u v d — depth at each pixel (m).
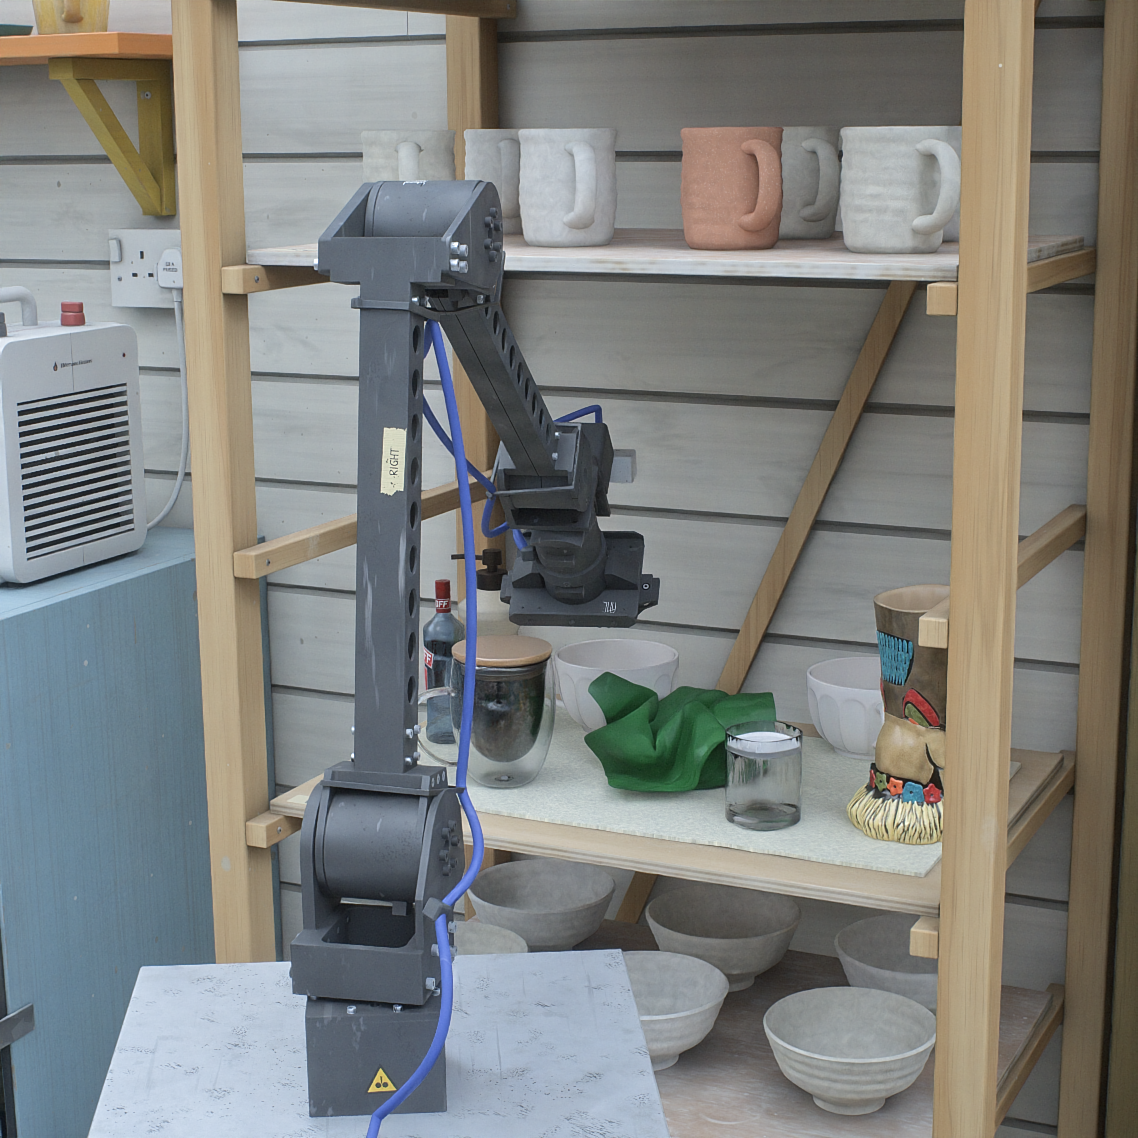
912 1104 1.770
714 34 2.018
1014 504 1.485
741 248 1.658
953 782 1.521
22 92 2.391
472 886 2.100
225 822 1.824
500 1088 1.300
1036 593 1.983
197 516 1.773
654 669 1.968
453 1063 1.336
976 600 1.487
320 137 2.229
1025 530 1.975
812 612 2.087
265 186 2.272
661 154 2.067
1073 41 1.868
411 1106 1.267
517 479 1.694
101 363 2.171
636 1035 1.374
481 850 1.288
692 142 1.653
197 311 1.733
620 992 1.443
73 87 2.173
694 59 2.029
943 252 1.616
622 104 2.071
